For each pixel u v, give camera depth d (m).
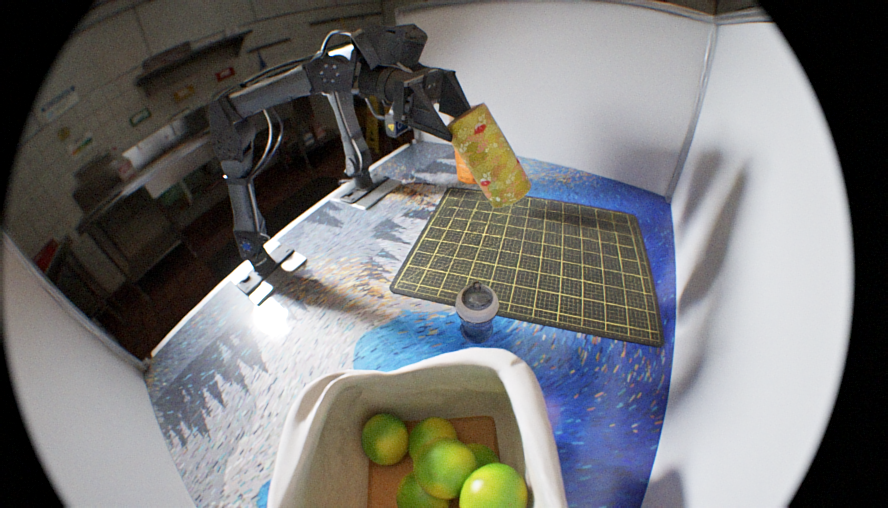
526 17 0.641
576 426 0.376
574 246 0.642
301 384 0.492
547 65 0.720
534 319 0.523
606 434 0.356
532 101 0.836
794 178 0.152
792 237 0.155
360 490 0.337
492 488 0.233
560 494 0.171
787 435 0.097
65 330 0.298
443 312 0.569
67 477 0.125
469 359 0.280
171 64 1.510
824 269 0.102
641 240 0.624
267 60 2.448
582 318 0.506
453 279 0.622
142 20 1.194
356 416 0.393
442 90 0.428
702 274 0.390
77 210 1.389
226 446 0.406
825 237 0.103
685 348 0.372
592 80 0.670
